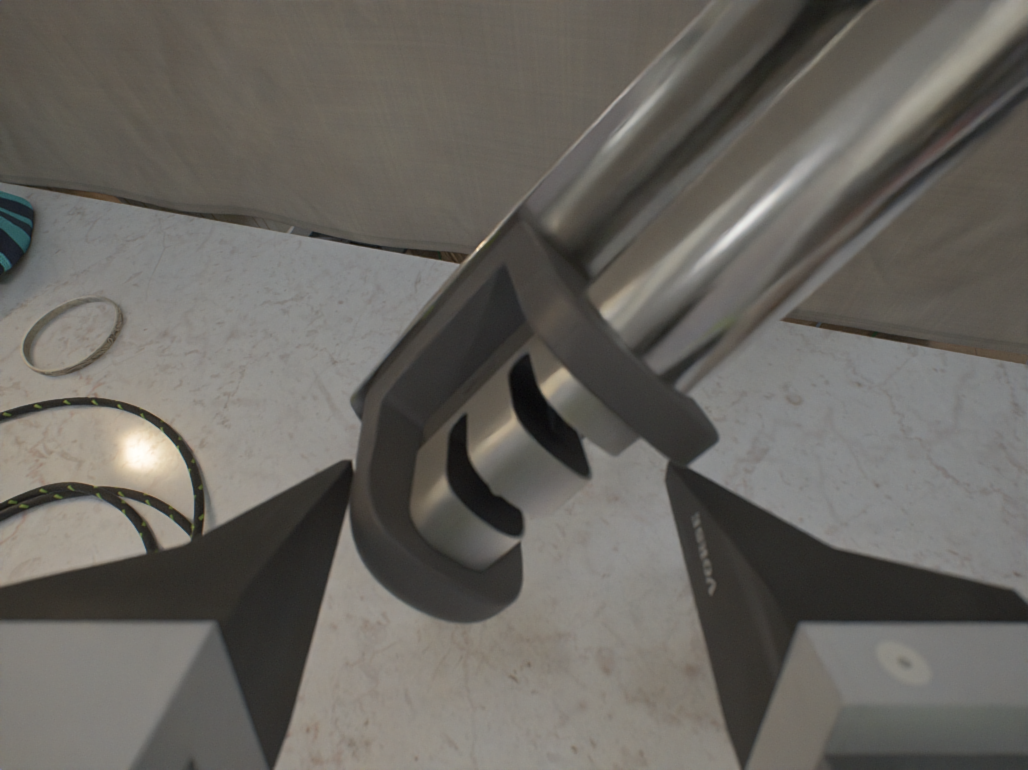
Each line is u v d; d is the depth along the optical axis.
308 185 0.378
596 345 0.092
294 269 0.404
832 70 0.090
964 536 0.266
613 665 0.251
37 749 0.058
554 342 0.095
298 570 0.100
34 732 0.059
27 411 0.355
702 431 0.101
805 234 0.091
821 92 0.090
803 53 0.131
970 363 0.314
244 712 0.080
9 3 0.321
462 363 0.144
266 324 0.379
